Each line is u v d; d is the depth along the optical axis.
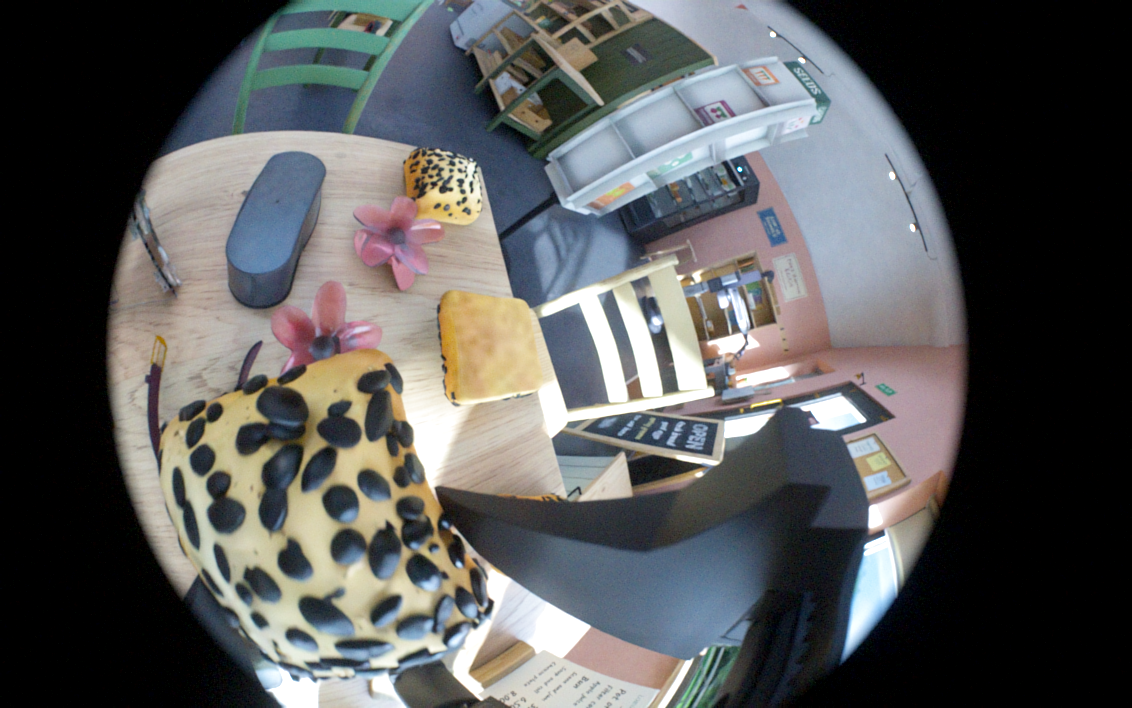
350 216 0.167
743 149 0.514
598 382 1.815
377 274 0.182
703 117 0.439
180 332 0.053
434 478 0.184
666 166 0.647
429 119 1.142
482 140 1.472
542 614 0.212
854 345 1.641
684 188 3.055
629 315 0.663
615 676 0.320
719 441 1.003
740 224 2.734
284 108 0.435
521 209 1.605
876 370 0.950
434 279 0.222
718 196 2.330
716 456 0.893
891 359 0.841
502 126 1.707
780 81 0.208
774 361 2.748
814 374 2.049
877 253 0.931
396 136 0.962
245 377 0.091
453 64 1.418
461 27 1.320
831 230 1.568
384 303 0.184
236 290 0.087
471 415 0.223
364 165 0.177
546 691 0.105
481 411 0.231
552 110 1.666
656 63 0.991
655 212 3.141
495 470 0.227
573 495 0.810
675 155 0.551
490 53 1.572
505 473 0.234
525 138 1.909
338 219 0.159
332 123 0.676
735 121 0.386
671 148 0.548
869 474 0.396
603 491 0.839
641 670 0.315
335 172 0.154
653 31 0.829
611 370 0.720
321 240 0.147
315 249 0.144
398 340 0.188
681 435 1.141
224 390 0.082
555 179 0.806
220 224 0.075
